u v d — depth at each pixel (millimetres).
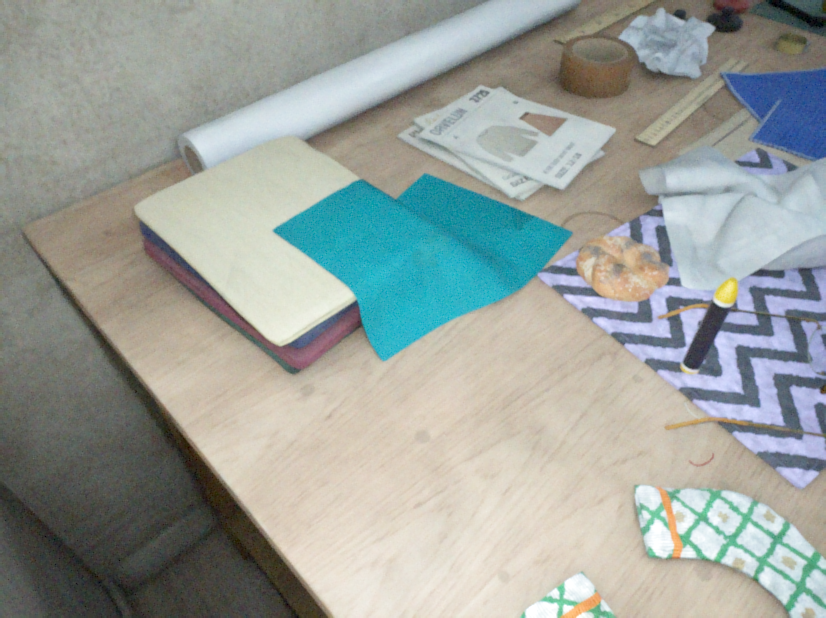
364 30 983
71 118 754
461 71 1012
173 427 1019
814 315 648
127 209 781
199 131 771
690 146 863
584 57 998
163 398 591
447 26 965
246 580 1364
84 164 794
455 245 651
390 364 616
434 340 636
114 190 808
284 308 575
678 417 572
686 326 639
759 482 529
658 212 762
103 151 802
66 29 700
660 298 666
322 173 713
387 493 525
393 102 949
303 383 601
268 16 858
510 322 651
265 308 576
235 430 567
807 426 560
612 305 660
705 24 1030
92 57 734
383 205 670
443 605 465
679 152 854
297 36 906
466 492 525
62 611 786
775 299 663
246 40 855
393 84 911
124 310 667
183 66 814
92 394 999
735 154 850
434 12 1064
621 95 957
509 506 516
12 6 655
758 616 458
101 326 653
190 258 622
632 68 946
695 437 558
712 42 1073
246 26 844
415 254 624
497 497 522
